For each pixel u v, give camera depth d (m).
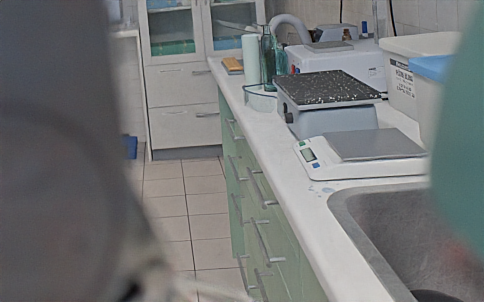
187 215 2.693
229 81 1.717
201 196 2.892
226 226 2.536
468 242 0.088
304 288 0.908
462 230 0.090
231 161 1.580
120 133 0.102
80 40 0.099
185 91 3.388
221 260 2.250
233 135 1.460
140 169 3.375
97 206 0.101
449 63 0.116
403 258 0.838
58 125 0.098
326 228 0.751
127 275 0.148
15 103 0.096
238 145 1.664
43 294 0.099
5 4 0.094
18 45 0.095
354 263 0.659
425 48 1.128
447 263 0.833
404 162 0.883
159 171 3.309
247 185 1.538
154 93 3.404
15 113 0.096
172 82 3.389
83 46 0.099
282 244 1.076
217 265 2.216
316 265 0.691
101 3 0.100
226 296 0.194
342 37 1.953
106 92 0.101
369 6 1.998
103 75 0.100
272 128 1.211
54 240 0.099
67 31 0.098
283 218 1.041
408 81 1.155
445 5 1.457
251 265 1.616
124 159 0.102
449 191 0.096
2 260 0.096
